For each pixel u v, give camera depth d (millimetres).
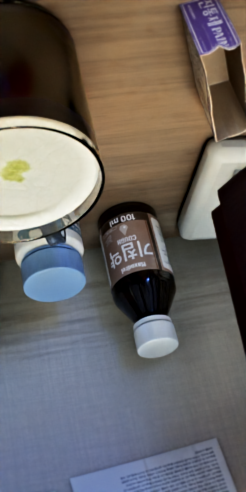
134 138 475
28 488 461
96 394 504
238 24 409
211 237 549
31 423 489
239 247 62
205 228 537
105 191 514
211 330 537
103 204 526
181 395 505
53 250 454
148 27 400
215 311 547
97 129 461
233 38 365
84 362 519
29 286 458
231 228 65
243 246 62
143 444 482
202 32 372
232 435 487
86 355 522
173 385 509
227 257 65
